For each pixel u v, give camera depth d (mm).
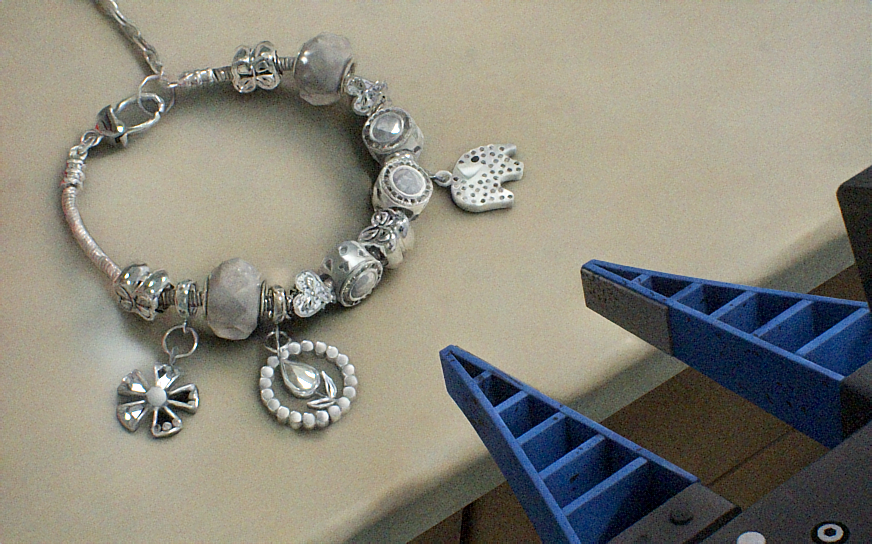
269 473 514
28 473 512
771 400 453
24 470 512
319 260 556
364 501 511
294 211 566
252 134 583
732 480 718
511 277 555
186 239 559
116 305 544
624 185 576
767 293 465
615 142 586
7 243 556
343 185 572
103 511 506
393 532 524
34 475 512
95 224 561
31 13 608
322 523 507
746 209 572
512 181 576
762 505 390
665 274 482
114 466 514
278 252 557
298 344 534
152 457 516
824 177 581
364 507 511
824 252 575
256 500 510
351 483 514
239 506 508
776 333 454
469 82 598
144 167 574
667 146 586
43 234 558
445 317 546
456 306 548
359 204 568
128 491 510
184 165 575
